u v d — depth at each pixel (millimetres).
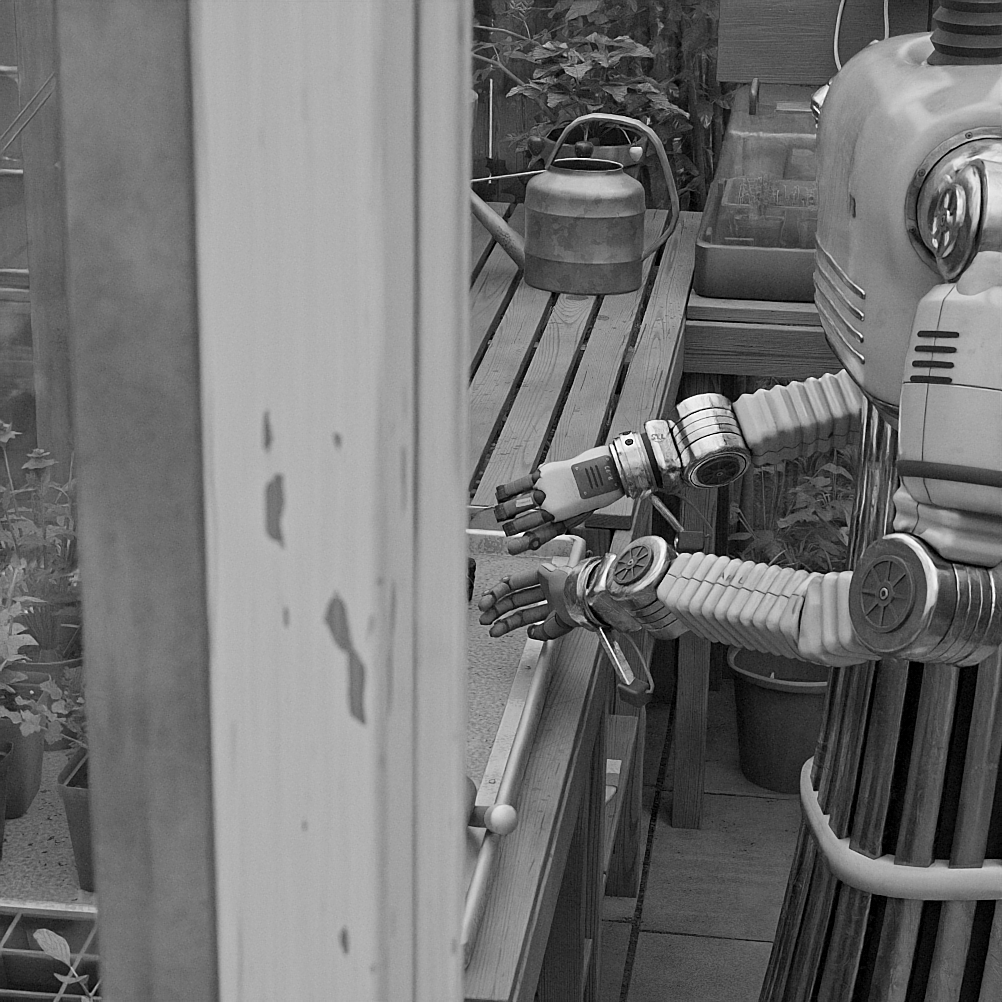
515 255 3557
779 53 3869
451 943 689
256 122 575
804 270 3473
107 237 594
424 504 645
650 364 3226
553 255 3505
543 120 5759
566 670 2352
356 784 631
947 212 1870
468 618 2441
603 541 2745
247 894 646
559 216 3481
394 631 629
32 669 2122
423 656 660
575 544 2564
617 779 3265
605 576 2179
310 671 622
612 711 3469
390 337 598
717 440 2348
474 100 3755
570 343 3304
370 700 622
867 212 1995
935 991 2228
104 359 605
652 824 3775
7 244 4788
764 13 3851
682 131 4315
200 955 659
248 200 582
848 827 2233
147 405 607
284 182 579
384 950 648
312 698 624
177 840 648
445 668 661
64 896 1935
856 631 1903
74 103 584
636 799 3511
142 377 605
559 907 2672
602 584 2175
